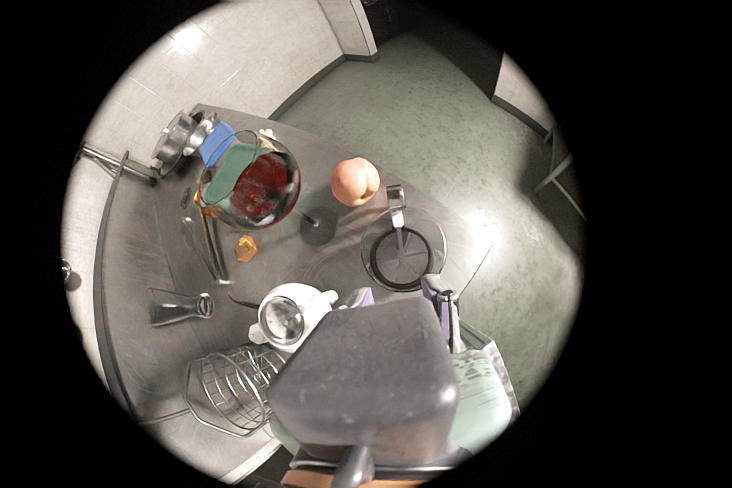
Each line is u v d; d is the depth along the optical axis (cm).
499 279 73.1
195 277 47.5
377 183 27.2
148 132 83.9
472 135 90.9
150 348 28.0
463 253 24.6
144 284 41.1
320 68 146.9
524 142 71.6
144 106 67.6
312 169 38.3
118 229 43.6
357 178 25.9
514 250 71.4
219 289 42.3
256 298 37.3
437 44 112.7
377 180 27.1
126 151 74.0
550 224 59.6
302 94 160.9
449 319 6.1
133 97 55.3
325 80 154.9
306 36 106.8
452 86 100.7
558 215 56.2
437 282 9.9
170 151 60.9
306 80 150.0
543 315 53.0
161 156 60.5
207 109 80.0
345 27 101.8
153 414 14.9
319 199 36.1
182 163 67.0
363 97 130.8
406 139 109.6
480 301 75.8
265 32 84.5
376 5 84.4
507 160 78.4
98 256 26.1
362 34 103.3
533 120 60.1
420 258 26.6
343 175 26.5
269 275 37.1
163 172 71.0
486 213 82.4
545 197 62.7
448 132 98.4
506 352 60.3
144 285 40.8
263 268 38.0
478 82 90.3
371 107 125.5
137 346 25.1
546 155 61.5
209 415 25.0
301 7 74.9
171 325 39.4
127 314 28.7
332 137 132.5
